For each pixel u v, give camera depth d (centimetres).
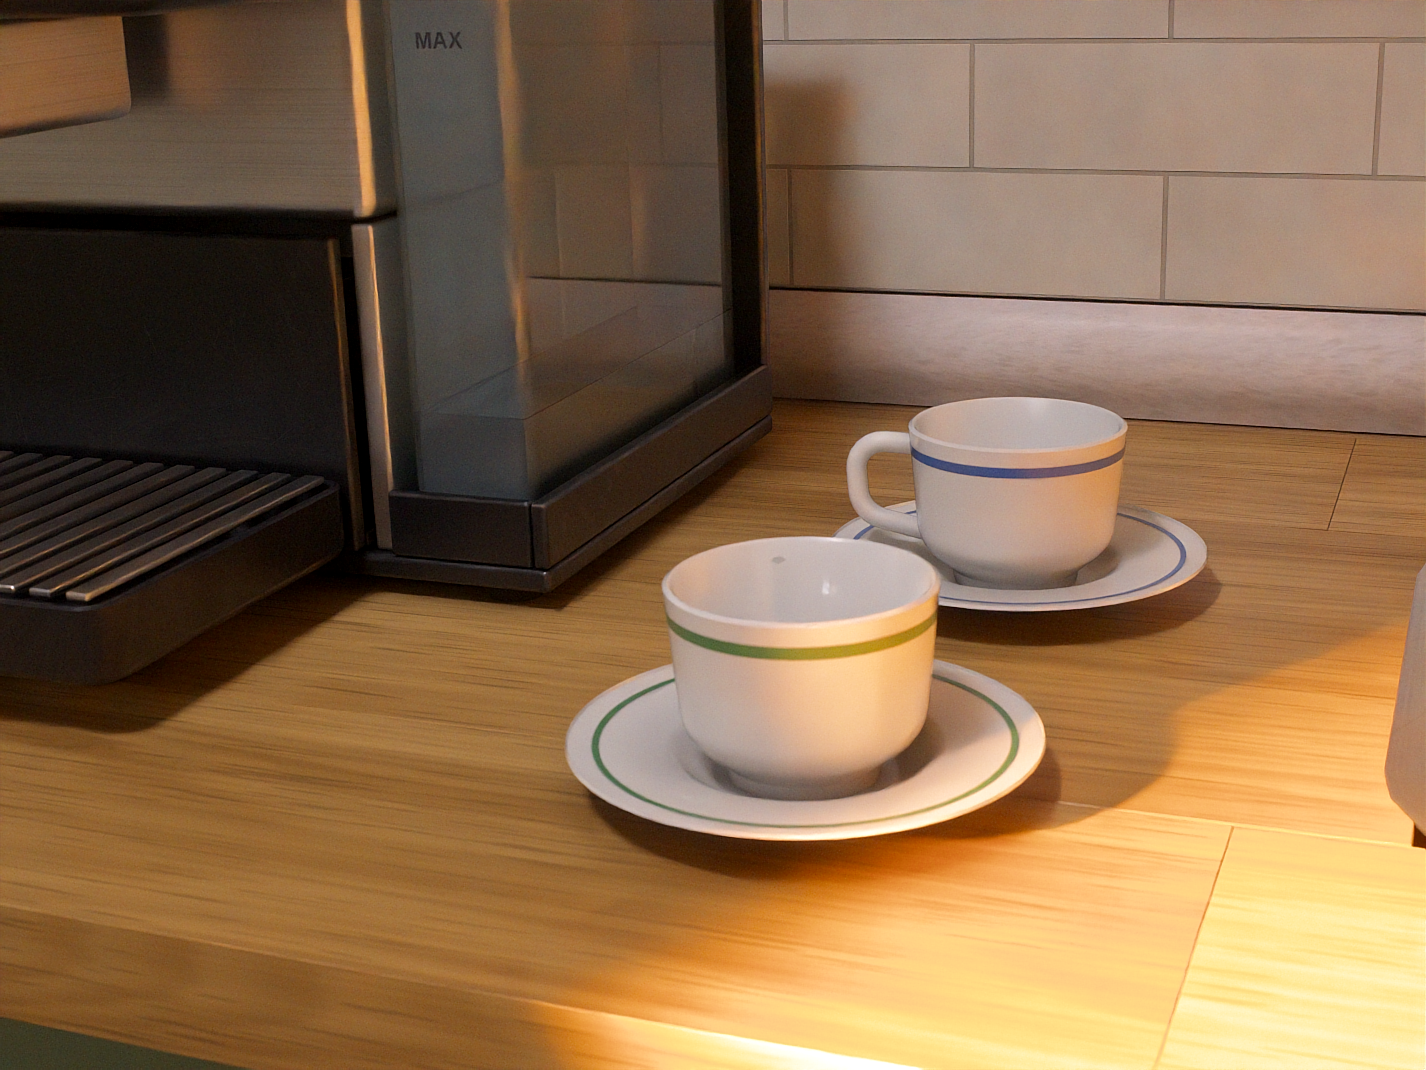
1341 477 93.4
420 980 52.1
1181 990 50.5
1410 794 60.5
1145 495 91.7
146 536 72.3
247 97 77.5
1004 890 55.8
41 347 83.4
